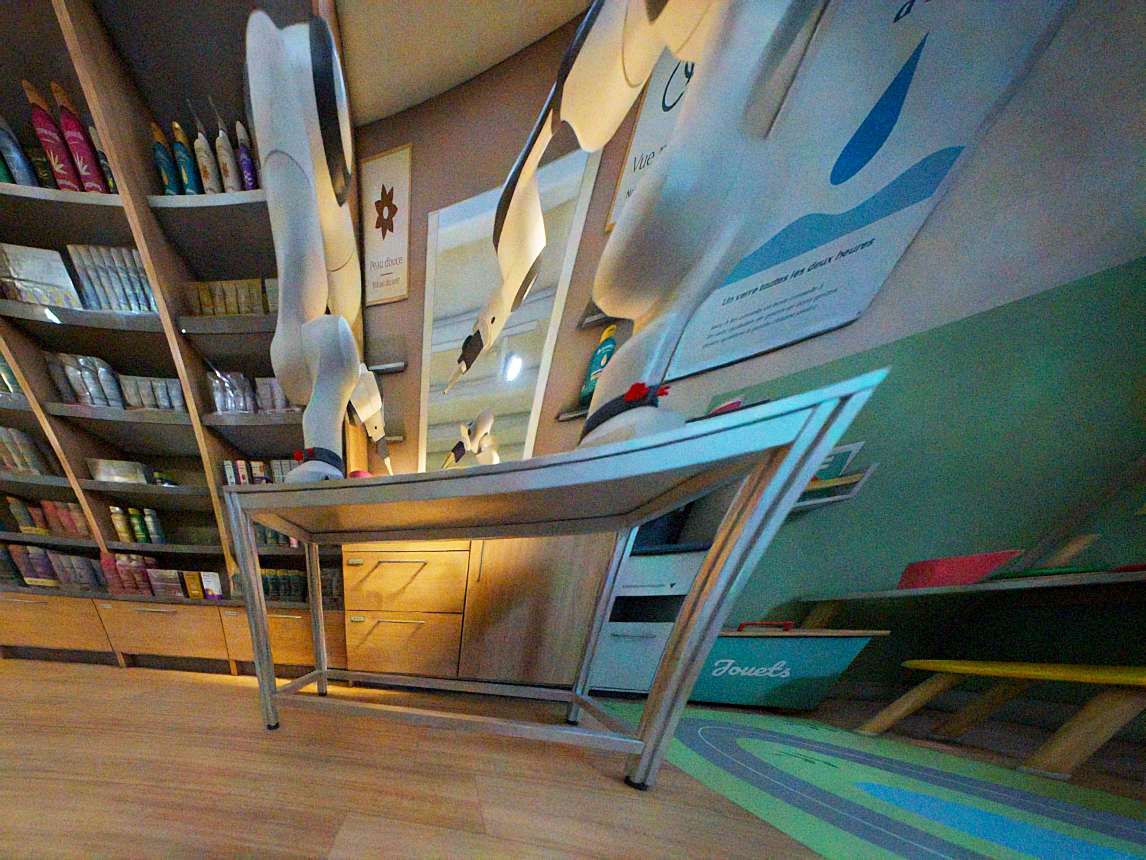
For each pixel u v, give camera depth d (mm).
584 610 1042
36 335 1391
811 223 1081
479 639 1147
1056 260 1084
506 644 1133
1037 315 1105
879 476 1205
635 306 572
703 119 492
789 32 504
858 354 1138
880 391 1154
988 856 591
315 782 632
